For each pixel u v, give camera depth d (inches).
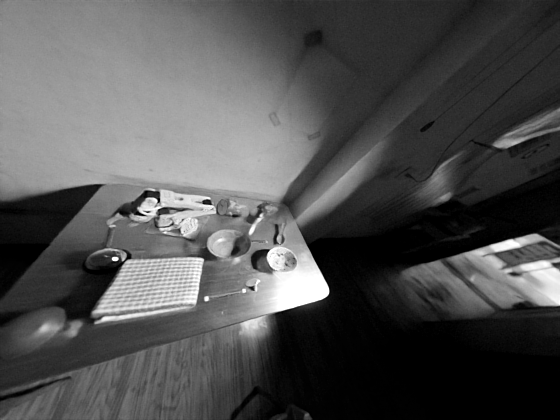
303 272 24.32
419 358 42.22
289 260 23.97
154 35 13.28
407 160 27.97
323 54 16.82
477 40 15.52
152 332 13.26
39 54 12.79
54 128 17.01
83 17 11.84
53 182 22.01
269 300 19.06
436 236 75.64
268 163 27.79
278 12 13.72
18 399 15.89
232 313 16.55
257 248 24.36
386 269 78.64
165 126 19.24
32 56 12.80
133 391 25.23
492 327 43.50
